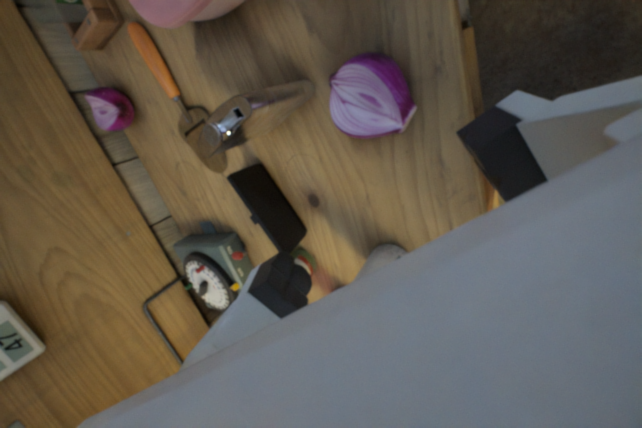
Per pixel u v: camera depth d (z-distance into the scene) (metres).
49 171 0.477
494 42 0.885
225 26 0.337
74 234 0.497
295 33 0.298
